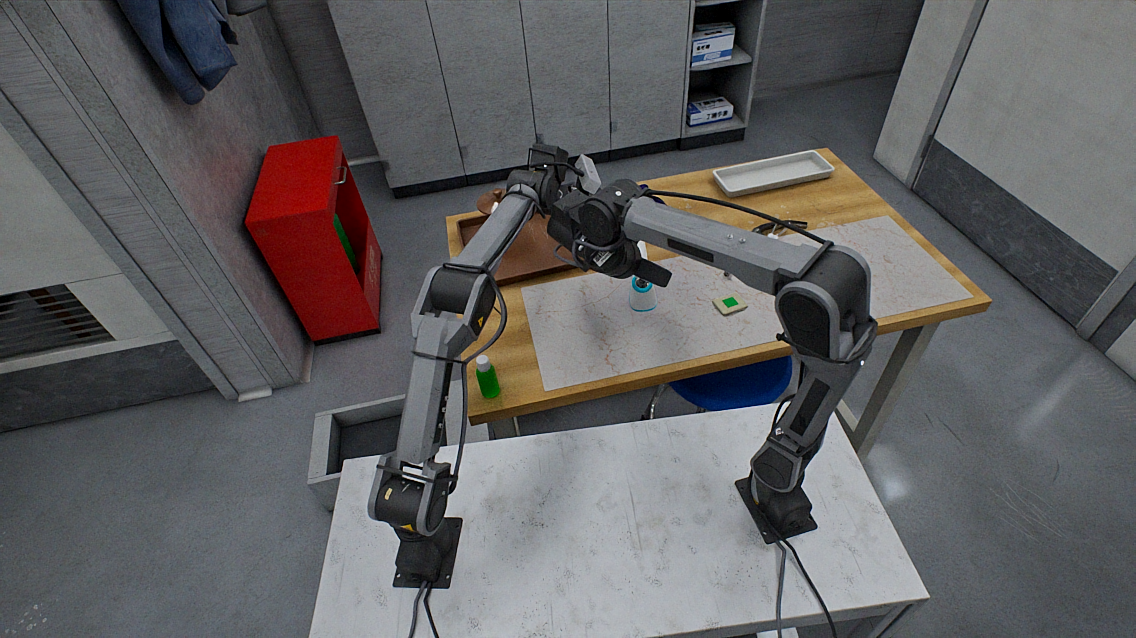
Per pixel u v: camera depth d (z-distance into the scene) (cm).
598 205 69.9
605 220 70.2
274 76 240.8
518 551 82.5
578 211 72.9
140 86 139.4
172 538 164.8
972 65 216.6
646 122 279.7
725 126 291.8
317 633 76.5
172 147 148.3
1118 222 177.3
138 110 136.4
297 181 190.0
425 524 72.1
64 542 166.0
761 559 79.6
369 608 78.3
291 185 188.5
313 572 155.4
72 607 152.9
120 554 162.4
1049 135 193.0
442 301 77.3
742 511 84.6
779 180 138.0
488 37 237.2
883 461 168.0
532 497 88.2
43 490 178.5
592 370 103.6
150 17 134.6
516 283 121.6
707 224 64.7
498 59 244.1
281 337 192.8
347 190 226.8
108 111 131.2
